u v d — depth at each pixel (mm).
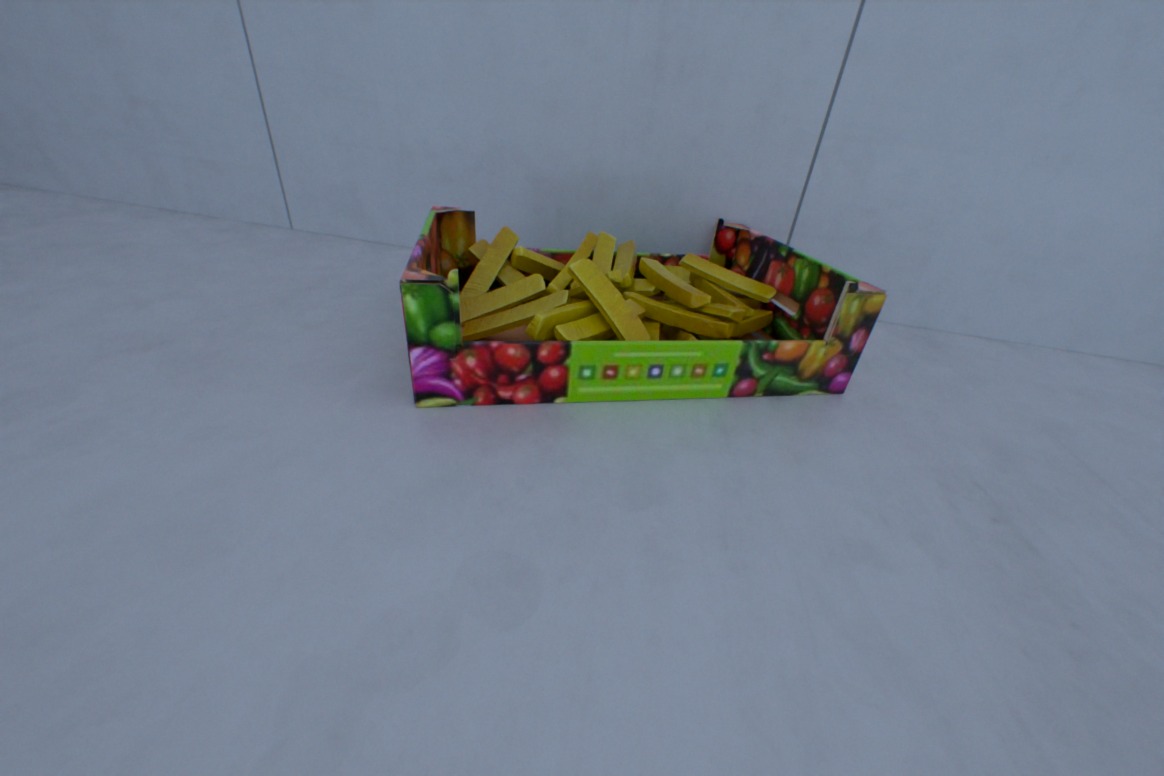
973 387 656
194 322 604
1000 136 695
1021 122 682
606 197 855
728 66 722
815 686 278
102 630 267
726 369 539
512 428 471
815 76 706
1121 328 787
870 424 543
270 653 265
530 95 799
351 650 271
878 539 386
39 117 1020
